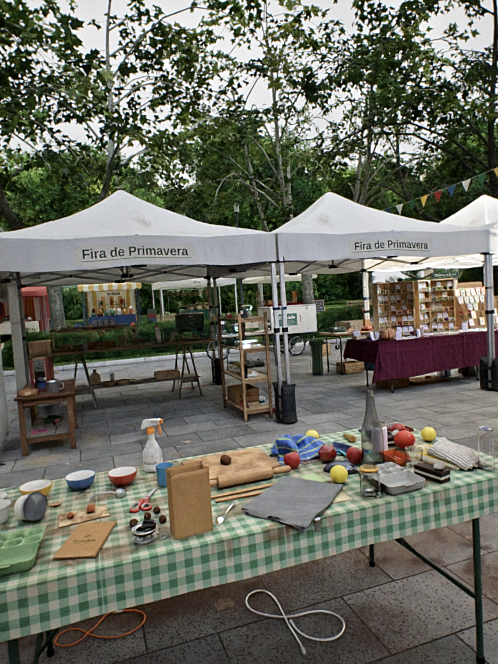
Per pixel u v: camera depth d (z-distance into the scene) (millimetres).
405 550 2598
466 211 8142
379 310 7059
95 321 7372
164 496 1746
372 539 1567
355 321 13034
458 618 2038
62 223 5183
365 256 5697
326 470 1882
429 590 2240
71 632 2106
